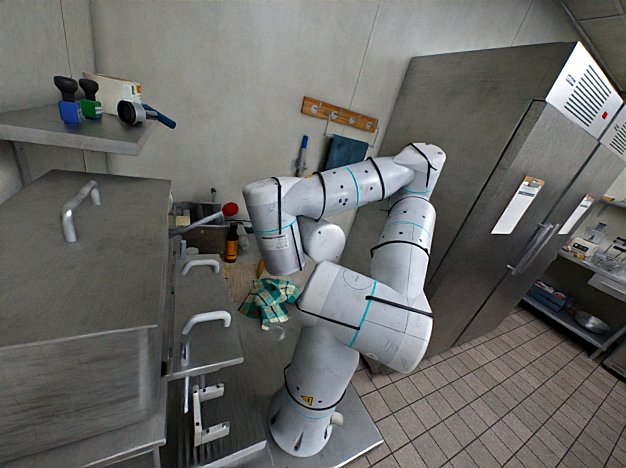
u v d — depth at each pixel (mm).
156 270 240
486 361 2117
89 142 417
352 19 1185
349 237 1934
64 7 633
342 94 1353
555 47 860
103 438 230
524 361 2232
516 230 1346
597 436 1695
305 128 1360
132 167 1103
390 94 1480
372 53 1309
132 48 912
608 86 1036
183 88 1040
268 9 1028
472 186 1119
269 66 1136
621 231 2715
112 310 188
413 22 1319
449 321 1622
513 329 2657
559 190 1333
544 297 2972
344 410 606
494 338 2435
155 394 245
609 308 2791
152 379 230
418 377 1801
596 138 1241
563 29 1833
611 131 1280
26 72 486
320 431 502
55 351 168
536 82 910
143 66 951
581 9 1681
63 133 397
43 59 546
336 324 362
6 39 425
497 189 1034
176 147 1139
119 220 303
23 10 469
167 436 468
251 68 1110
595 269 2446
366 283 383
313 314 373
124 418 232
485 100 1068
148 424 248
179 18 926
